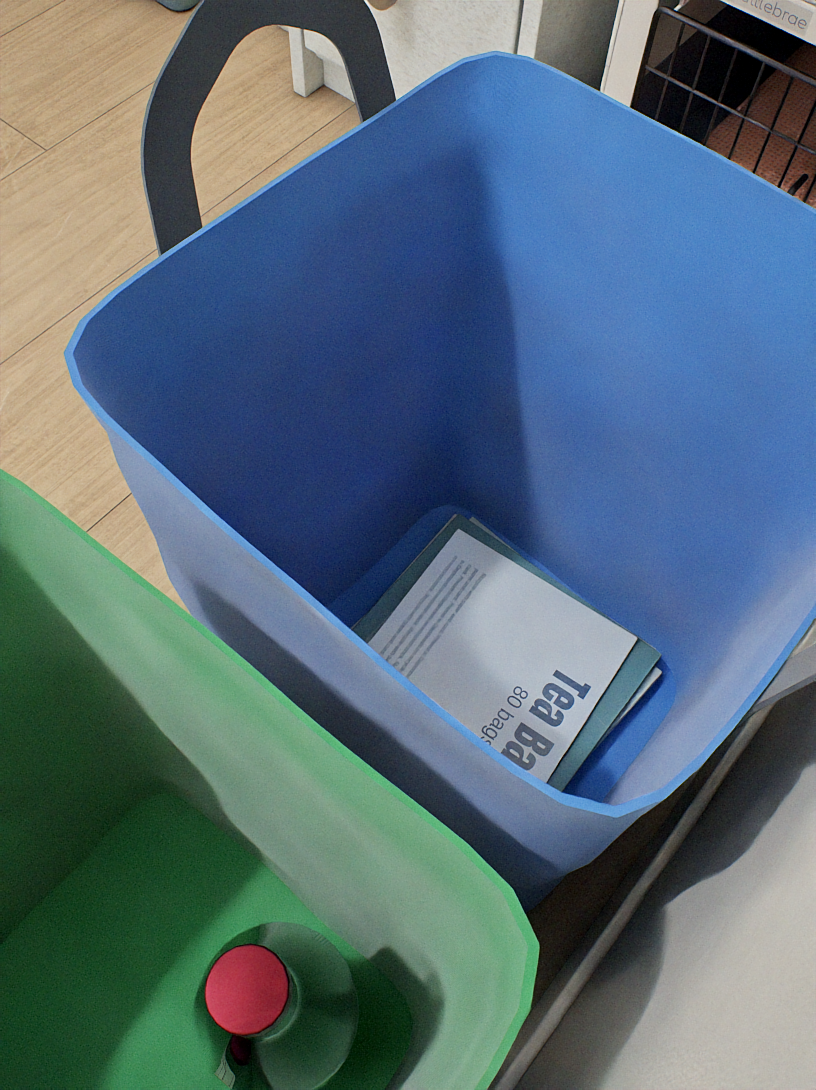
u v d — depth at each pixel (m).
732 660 0.442
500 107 0.486
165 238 0.391
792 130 0.992
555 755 0.670
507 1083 0.519
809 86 1.030
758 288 0.457
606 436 0.615
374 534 0.742
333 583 0.742
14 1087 0.588
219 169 0.995
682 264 0.482
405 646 0.706
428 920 0.372
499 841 0.381
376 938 0.564
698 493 0.588
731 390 0.513
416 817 0.290
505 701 0.688
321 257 0.468
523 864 0.384
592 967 0.549
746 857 0.370
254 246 0.426
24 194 0.970
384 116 0.444
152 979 0.620
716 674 0.564
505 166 0.513
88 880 0.649
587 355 0.579
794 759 0.421
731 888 0.356
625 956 0.482
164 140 0.368
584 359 0.583
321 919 0.639
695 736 0.353
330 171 0.438
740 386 0.506
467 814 0.389
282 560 0.649
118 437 0.356
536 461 0.688
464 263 0.569
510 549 0.754
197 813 0.673
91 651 0.455
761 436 0.519
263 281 0.443
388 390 0.618
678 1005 0.305
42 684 0.496
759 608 0.581
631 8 0.760
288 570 0.667
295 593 0.328
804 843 0.299
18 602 0.424
